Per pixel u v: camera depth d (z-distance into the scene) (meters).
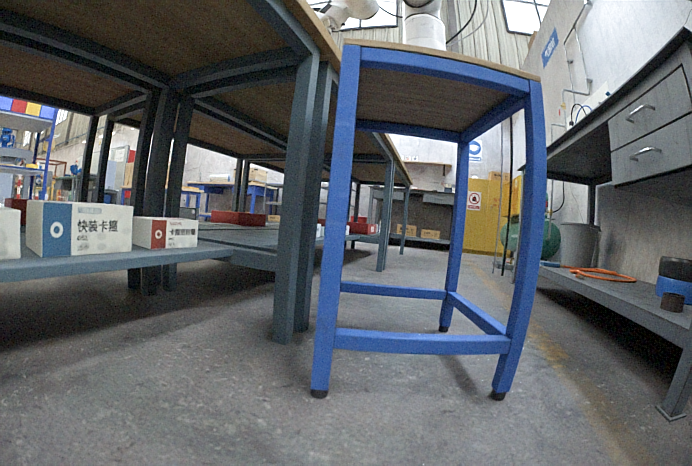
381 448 0.350
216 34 0.613
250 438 0.347
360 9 0.771
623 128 0.553
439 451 0.336
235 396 0.448
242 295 1.079
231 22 0.564
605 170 1.253
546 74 2.425
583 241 1.364
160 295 0.915
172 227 0.615
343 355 0.671
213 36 0.621
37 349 0.370
